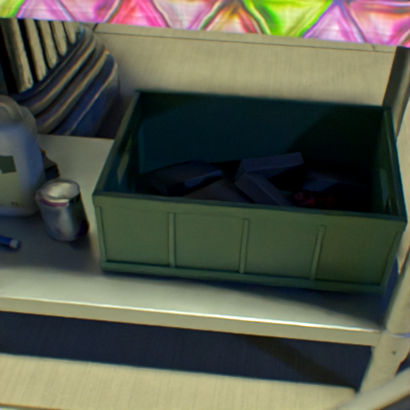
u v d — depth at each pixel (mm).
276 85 1898
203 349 1188
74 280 1019
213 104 1132
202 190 1091
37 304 995
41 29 1423
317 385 1136
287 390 1127
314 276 986
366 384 1052
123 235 975
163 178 1143
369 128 1133
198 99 1128
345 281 992
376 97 1860
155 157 1227
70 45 1569
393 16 548
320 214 899
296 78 1931
